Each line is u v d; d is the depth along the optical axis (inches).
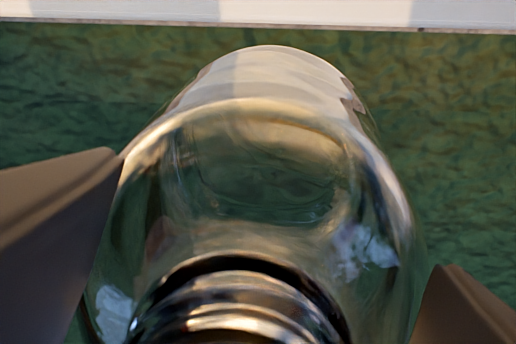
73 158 2.69
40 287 2.22
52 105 52.47
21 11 9.93
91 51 47.68
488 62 47.31
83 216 2.49
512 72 47.79
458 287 2.87
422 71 47.95
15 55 48.09
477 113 51.77
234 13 9.83
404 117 52.22
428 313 3.09
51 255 2.22
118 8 9.83
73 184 2.40
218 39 46.75
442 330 2.88
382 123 52.66
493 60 47.19
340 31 46.06
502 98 49.25
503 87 48.63
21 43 47.43
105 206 2.94
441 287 3.04
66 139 54.66
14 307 2.00
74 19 46.06
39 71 48.91
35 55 48.04
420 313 3.19
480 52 46.81
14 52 47.93
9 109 52.85
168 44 47.13
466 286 2.90
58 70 48.81
